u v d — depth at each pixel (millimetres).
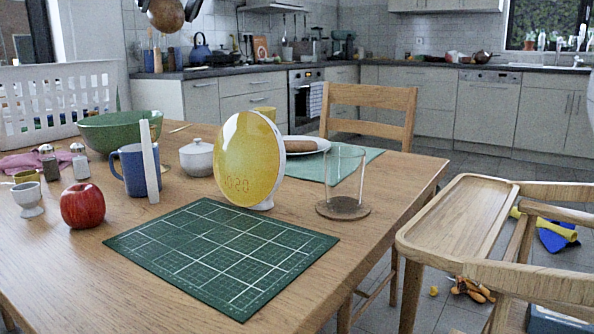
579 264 1716
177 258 496
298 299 416
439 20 4023
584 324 547
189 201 696
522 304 659
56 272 460
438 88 3693
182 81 2170
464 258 474
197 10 482
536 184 709
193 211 645
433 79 3698
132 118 1127
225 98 2497
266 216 624
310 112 3260
